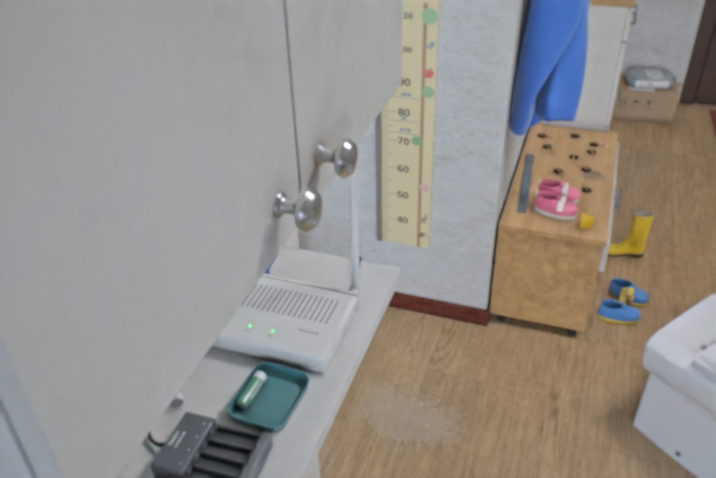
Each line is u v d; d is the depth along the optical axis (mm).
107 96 326
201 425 733
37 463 343
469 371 2380
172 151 386
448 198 2317
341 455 2117
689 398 1884
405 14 2010
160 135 372
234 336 834
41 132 291
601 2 2560
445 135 2191
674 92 3718
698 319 1969
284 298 886
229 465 711
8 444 338
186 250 419
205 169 423
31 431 326
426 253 2474
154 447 741
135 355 386
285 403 780
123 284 364
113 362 367
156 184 377
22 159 283
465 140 2178
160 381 416
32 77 281
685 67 3910
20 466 347
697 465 2004
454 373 2374
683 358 1860
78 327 335
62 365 329
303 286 904
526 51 1988
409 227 2427
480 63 2024
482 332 2532
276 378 811
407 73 2109
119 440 385
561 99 2033
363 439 2163
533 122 2177
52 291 314
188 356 443
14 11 267
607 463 2066
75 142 311
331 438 2169
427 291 2571
